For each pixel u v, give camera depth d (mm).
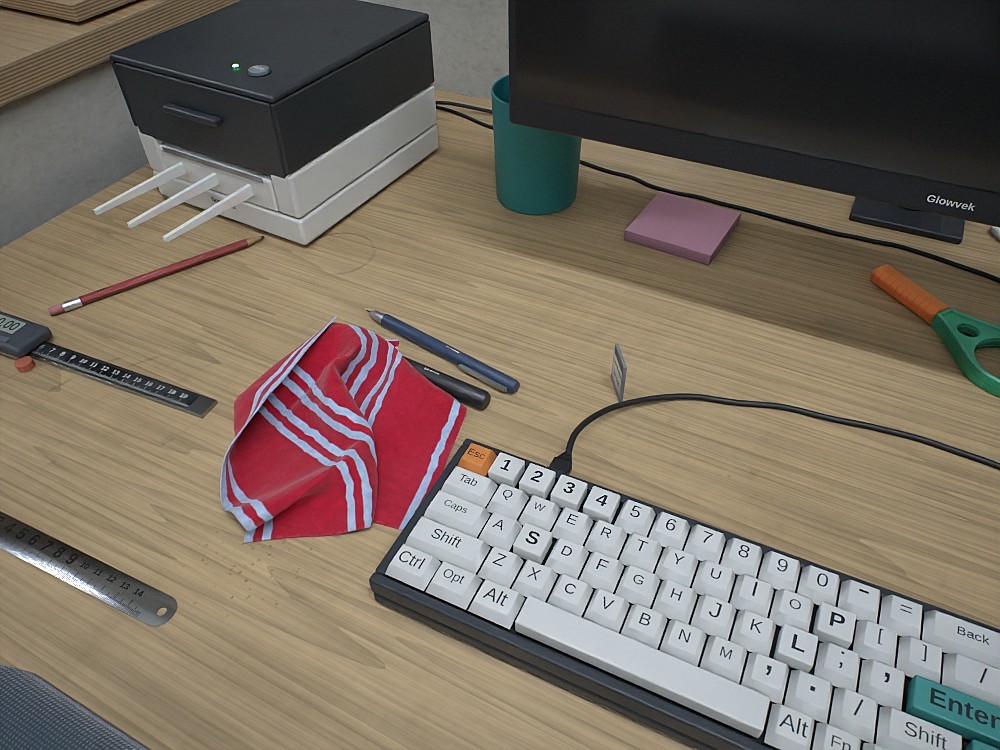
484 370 510
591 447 471
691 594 360
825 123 408
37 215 708
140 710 356
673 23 412
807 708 324
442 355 528
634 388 508
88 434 485
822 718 322
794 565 371
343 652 375
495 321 562
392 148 688
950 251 619
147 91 611
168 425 490
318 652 375
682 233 627
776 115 417
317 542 423
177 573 409
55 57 667
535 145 619
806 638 343
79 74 702
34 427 491
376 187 687
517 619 353
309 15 667
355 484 432
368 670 368
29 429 489
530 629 350
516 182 650
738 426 481
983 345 527
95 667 371
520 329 555
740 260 614
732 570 370
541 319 563
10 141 664
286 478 446
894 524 425
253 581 405
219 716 353
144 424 491
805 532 422
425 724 349
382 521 431
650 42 424
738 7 392
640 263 614
